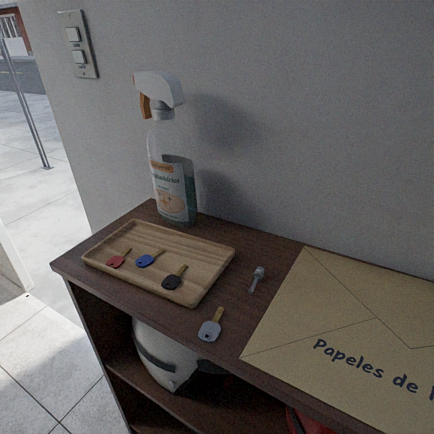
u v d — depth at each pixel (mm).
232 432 533
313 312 395
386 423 285
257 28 411
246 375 338
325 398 307
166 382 564
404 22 329
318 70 395
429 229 414
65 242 2121
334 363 337
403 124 373
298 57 401
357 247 485
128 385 753
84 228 2256
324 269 461
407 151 385
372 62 361
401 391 308
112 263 490
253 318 395
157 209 641
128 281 458
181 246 522
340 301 408
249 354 352
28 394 1243
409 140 378
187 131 558
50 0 587
